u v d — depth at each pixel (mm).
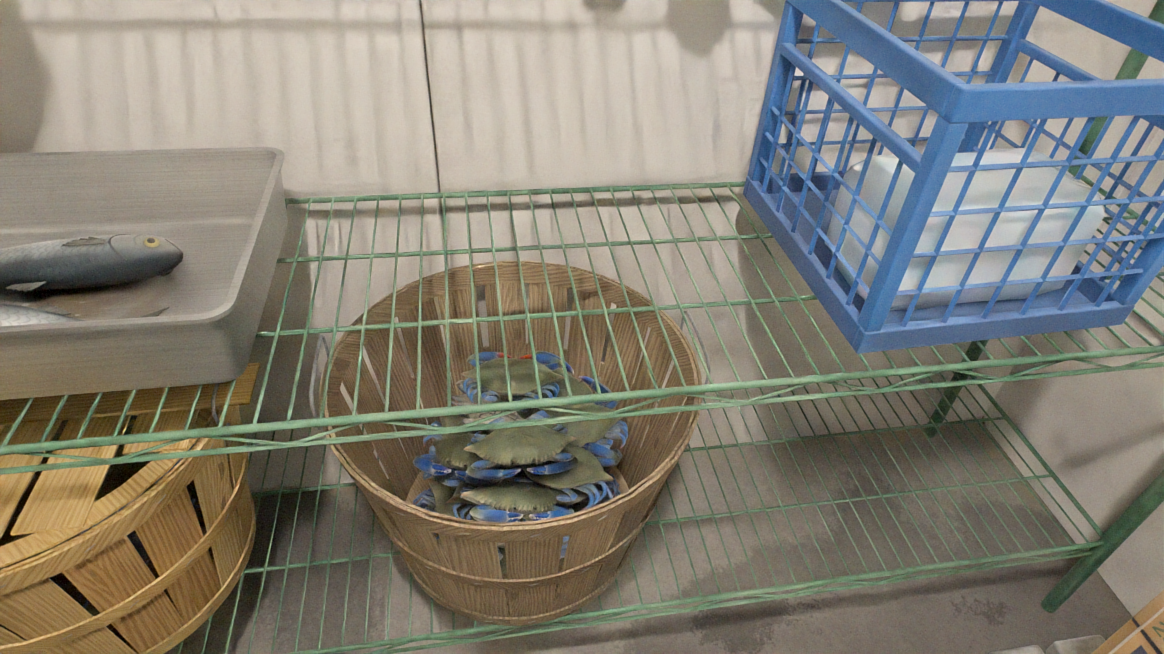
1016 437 1428
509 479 875
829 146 1012
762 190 911
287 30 790
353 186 927
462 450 896
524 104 894
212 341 606
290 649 1079
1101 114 587
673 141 964
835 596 1197
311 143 879
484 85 869
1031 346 755
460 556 757
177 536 768
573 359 1095
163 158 788
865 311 703
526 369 941
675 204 1032
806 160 1021
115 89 800
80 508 669
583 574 847
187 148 857
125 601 754
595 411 939
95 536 660
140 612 791
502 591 828
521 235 1021
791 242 840
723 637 1132
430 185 945
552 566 789
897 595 1205
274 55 805
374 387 953
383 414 631
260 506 1268
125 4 747
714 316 1194
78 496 678
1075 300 812
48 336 572
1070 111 578
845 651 1125
